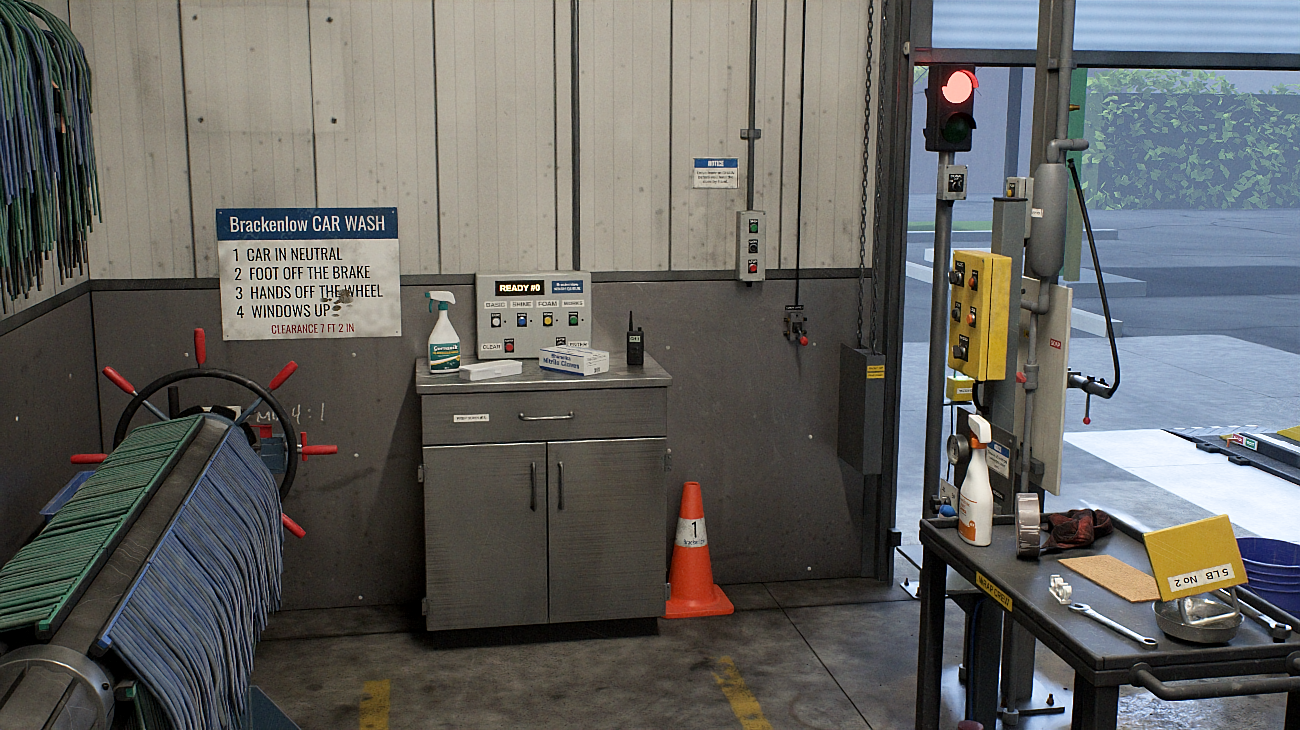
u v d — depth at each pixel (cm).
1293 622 229.2
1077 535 272.7
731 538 486.4
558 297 446.6
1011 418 321.0
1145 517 577.0
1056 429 353.7
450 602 419.0
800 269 471.9
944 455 684.3
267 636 438.8
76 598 186.3
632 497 423.5
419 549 465.9
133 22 417.4
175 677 186.9
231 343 441.1
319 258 440.4
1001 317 308.6
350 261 442.4
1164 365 946.0
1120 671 213.2
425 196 443.7
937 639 287.9
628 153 453.3
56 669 167.7
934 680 289.6
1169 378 897.0
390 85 435.0
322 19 427.4
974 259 311.0
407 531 463.9
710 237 464.0
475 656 423.0
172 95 423.5
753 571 490.4
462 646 429.8
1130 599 243.7
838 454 485.9
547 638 434.6
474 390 406.6
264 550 269.6
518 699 391.5
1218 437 714.2
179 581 210.9
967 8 460.2
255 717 334.2
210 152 428.8
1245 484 631.0
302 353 445.9
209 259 434.9
